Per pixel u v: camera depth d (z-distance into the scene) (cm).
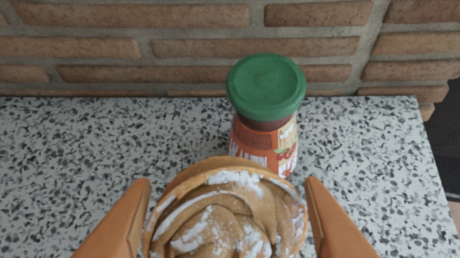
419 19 39.8
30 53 44.8
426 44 42.7
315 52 43.7
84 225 41.7
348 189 42.9
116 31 42.2
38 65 47.1
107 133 47.7
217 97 50.9
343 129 47.0
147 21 40.4
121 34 42.5
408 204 41.9
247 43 42.6
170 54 44.4
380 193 42.6
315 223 16.0
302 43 42.6
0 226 42.0
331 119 47.8
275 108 29.9
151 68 46.5
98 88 50.5
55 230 41.5
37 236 41.3
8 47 44.2
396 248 39.5
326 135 46.6
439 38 42.1
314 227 16.2
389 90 49.5
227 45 42.9
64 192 43.8
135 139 47.1
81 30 42.2
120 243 14.7
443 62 45.4
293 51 43.6
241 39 42.4
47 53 44.7
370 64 45.6
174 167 44.9
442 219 41.0
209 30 41.7
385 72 46.4
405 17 39.6
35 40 43.3
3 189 44.2
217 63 45.9
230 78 31.7
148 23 40.6
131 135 47.4
